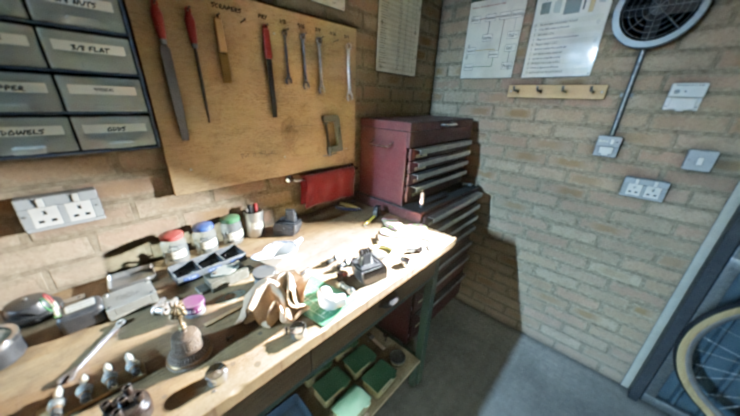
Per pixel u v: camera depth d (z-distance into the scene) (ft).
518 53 4.819
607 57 4.091
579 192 4.756
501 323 6.399
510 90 4.996
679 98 3.678
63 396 1.724
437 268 4.039
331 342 2.617
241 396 1.832
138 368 1.828
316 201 4.226
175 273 2.887
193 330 1.961
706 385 4.287
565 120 4.622
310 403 3.995
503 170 5.506
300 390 4.164
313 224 4.116
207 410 1.674
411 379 4.870
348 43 3.946
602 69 4.161
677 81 3.706
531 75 4.758
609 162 4.385
